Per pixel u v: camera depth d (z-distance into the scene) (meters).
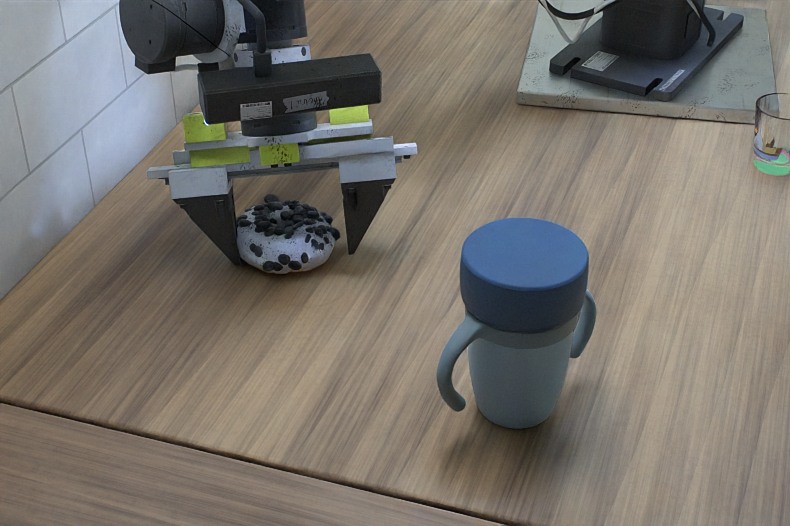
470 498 0.749
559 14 1.122
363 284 0.933
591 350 0.867
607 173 1.068
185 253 0.968
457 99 1.184
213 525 0.732
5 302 0.916
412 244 0.978
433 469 0.770
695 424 0.804
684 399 0.824
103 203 1.030
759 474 0.766
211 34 0.841
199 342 0.876
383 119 1.151
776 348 0.868
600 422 0.805
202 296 0.921
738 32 1.273
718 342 0.874
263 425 0.804
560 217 1.010
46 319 0.898
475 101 1.181
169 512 0.741
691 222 1.003
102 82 1.000
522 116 1.155
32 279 0.940
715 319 0.896
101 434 0.797
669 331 0.885
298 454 0.781
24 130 0.907
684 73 1.173
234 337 0.880
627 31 1.202
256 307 0.910
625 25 1.200
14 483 0.761
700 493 0.752
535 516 0.737
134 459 0.778
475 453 0.782
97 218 1.011
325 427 0.802
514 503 0.746
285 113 0.837
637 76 1.168
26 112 0.905
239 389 0.833
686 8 1.172
